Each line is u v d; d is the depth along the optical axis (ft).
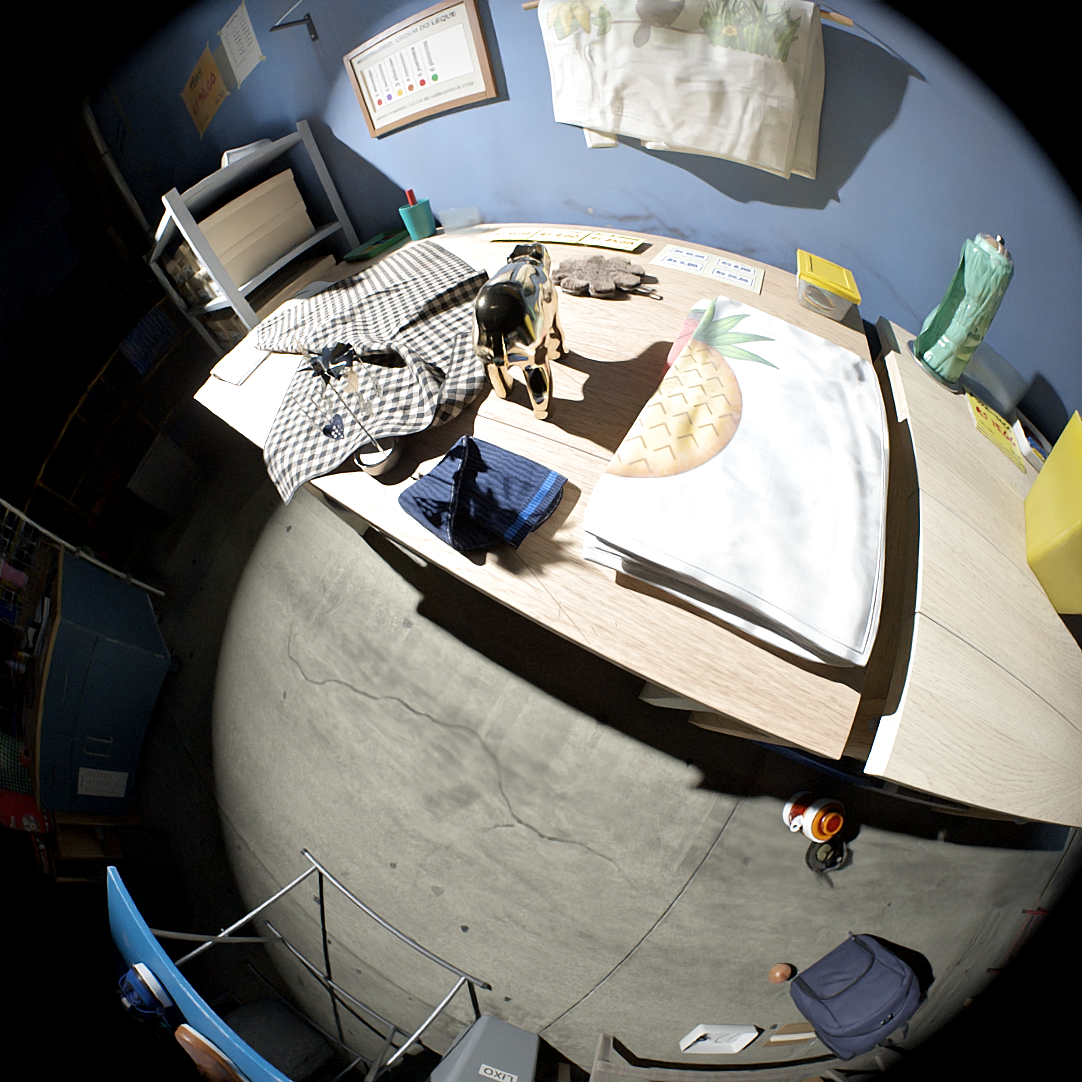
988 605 0.529
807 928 1.365
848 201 0.825
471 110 1.231
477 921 2.013
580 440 0.978
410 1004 1.392
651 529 0.679
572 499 0.900
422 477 0.947
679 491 0.698
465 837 2.440
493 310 0.747
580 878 2.163
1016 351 0.562
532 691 2.979
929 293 0.868
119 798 1.905
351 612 3.536
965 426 0.807
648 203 1.530
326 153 1.690
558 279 1.378
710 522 0.665
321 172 1.785
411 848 2.407
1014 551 0.548
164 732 3.041
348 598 3.613
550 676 3.016
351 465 1.075
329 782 2.740
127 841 1.598
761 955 1.349
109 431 4.902
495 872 2.260
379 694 3.116
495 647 3.194
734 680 0.658
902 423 0.918
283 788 2.710
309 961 1.580
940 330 0.789
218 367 1.683
